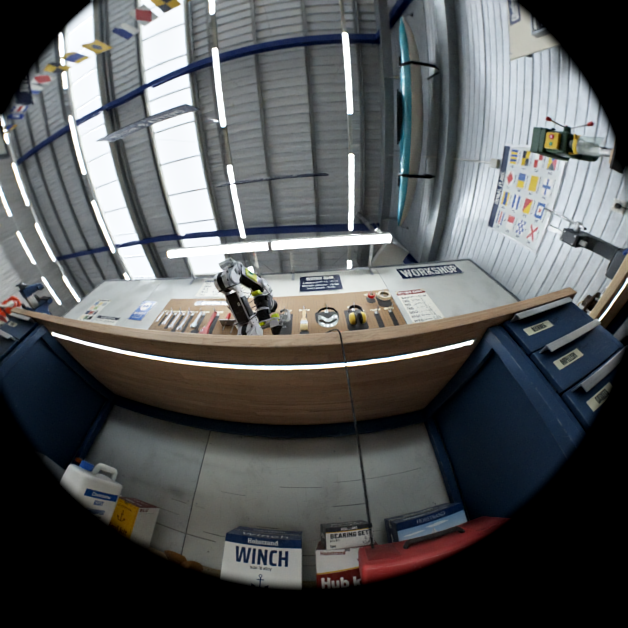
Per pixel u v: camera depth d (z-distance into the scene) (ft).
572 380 0.702
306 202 18.082
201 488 1.724
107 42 9.371
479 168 5.668
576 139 1.401
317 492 1.768
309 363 1.585
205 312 5.288
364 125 13.862
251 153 16.182
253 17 9.712
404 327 1.509
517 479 0.715
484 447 1.233
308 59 11.539
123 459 1.810
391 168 12.153
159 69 11.788
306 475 1.994
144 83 12.019
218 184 17.810
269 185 17.527
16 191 12.691
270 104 13.951
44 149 12.927
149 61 11.203
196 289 6.472
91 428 1.958
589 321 1.023
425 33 5.740
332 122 14.470
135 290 6.562
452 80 5.238
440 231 8.589
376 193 16.996
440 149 7.089
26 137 11.229
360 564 0.542
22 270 14.183
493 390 1.356
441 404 2.051
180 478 1.796
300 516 1.483
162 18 9.141
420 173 9.907
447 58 4.834
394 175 13.378
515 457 0.842
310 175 7.376
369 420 2.514
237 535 0.925
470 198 6.419
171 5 4.747
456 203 7.333
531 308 1.380
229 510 1.504
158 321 4.941
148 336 1.546
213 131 15.386
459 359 1.711
